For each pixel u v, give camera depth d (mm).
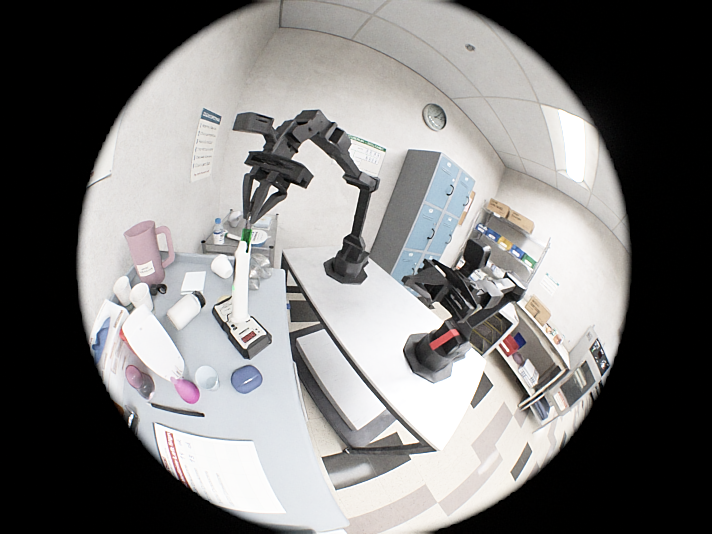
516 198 1784
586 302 602
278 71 630
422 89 992
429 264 327
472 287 283
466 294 252
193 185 598
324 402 818
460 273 283
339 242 1722
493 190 2067
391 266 1549
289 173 214
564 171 653
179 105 186
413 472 508
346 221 1616
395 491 356
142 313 92
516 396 1071
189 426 83
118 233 127
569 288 941
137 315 83
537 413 574
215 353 230
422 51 511
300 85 778
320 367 942
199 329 249
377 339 517
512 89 371
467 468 418
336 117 1036
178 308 214
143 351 75
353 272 749
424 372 429
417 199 1276
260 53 433
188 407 112
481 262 252
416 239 1425
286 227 1443
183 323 216
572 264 916
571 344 694
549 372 894
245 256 252
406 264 1559
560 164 638
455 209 1386
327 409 782
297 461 126
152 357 91
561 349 736
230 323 273
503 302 424
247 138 900
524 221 1475
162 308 221
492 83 473
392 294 761
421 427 275
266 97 751
